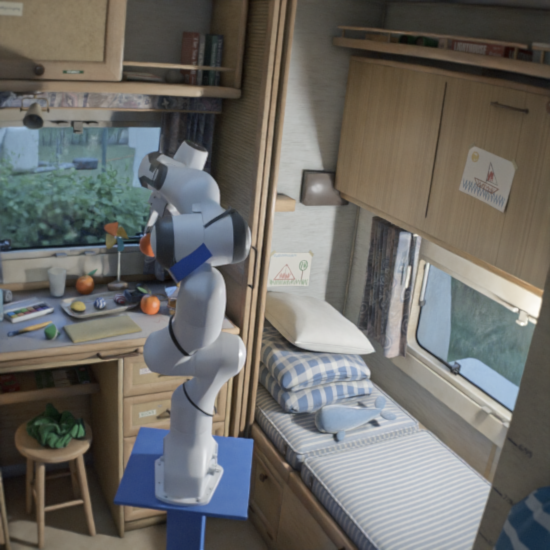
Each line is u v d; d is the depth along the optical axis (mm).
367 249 2857
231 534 2394
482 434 2277
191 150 1724
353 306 2986
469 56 1874
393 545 1767
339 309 3043
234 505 1577
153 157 1640
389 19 2585
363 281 2901
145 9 2152
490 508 868
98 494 2499
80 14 1791
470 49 1910
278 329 2432
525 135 1790
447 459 2187
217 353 1539
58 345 1920
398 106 2305
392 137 2352
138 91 1951
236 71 2092
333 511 1955
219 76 2220
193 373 1548
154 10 2168
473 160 1989
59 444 2082
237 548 2326
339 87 2636
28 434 2117
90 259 2345
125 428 2137
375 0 2559
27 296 2225
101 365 2296
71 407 2531
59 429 2123
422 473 2101
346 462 2116
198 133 2313
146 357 1528
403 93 2273
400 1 2494
